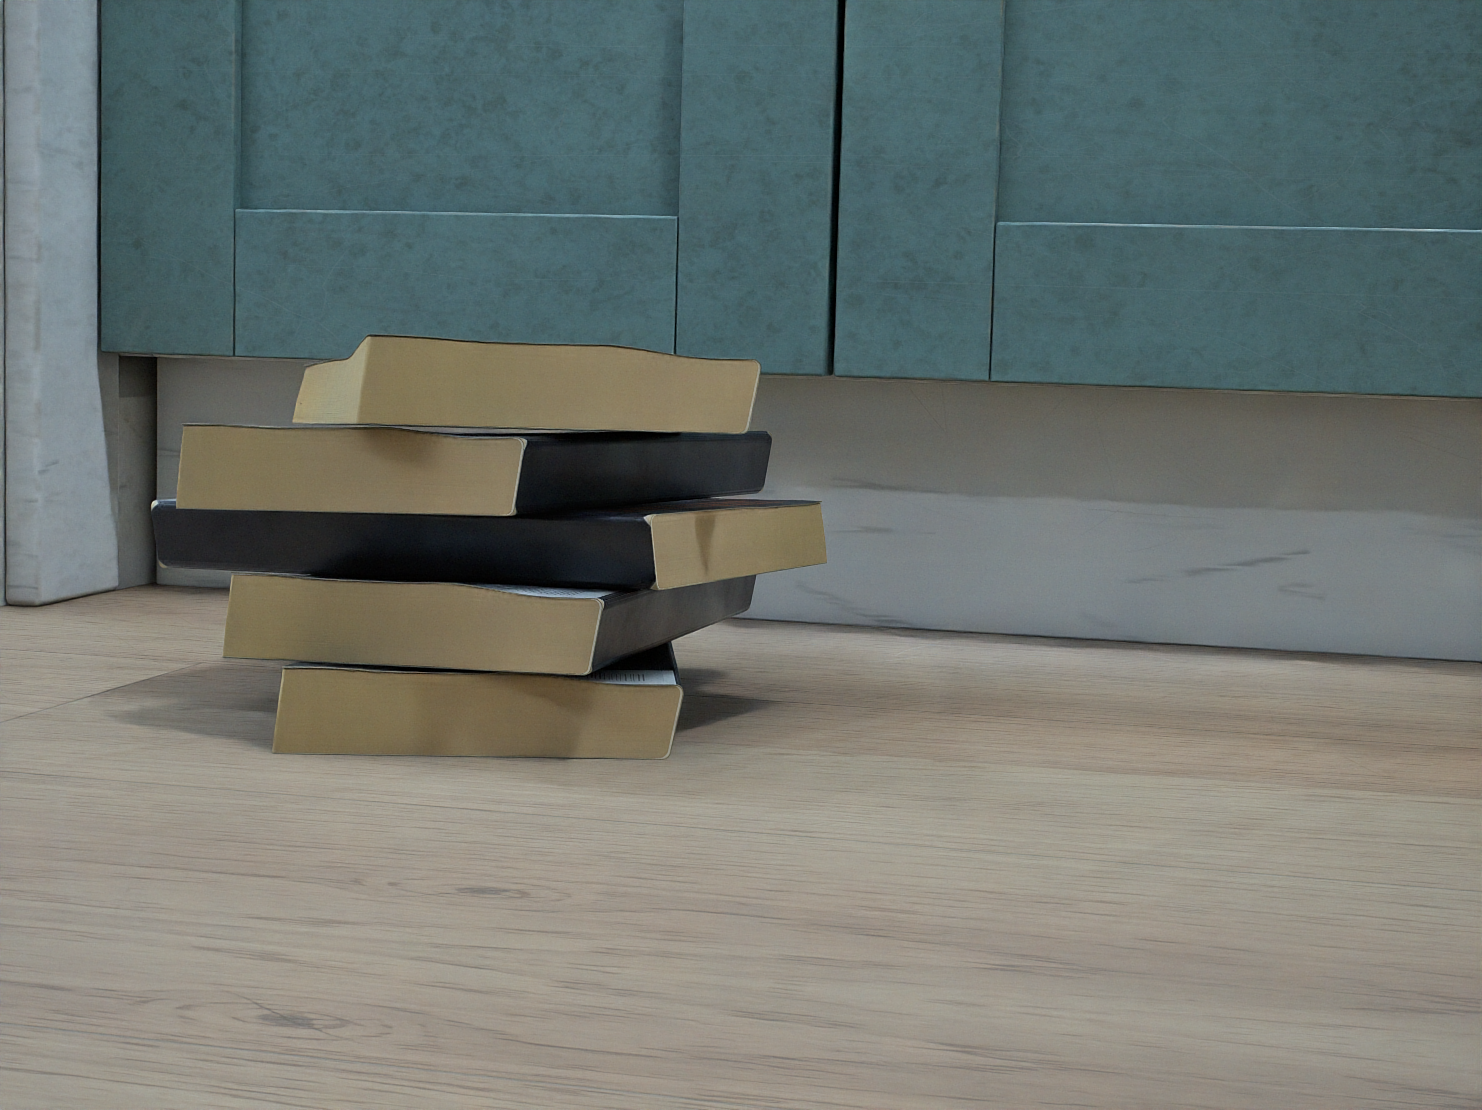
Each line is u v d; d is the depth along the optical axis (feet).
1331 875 1.752
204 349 3.128
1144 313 2.827
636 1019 1.347
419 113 3.047
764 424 3.112
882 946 1.519
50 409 3.063
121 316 3.153
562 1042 1.301
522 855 1.745
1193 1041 1.335
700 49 2.929
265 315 3.103
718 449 2.451
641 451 2.275
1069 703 2.517
